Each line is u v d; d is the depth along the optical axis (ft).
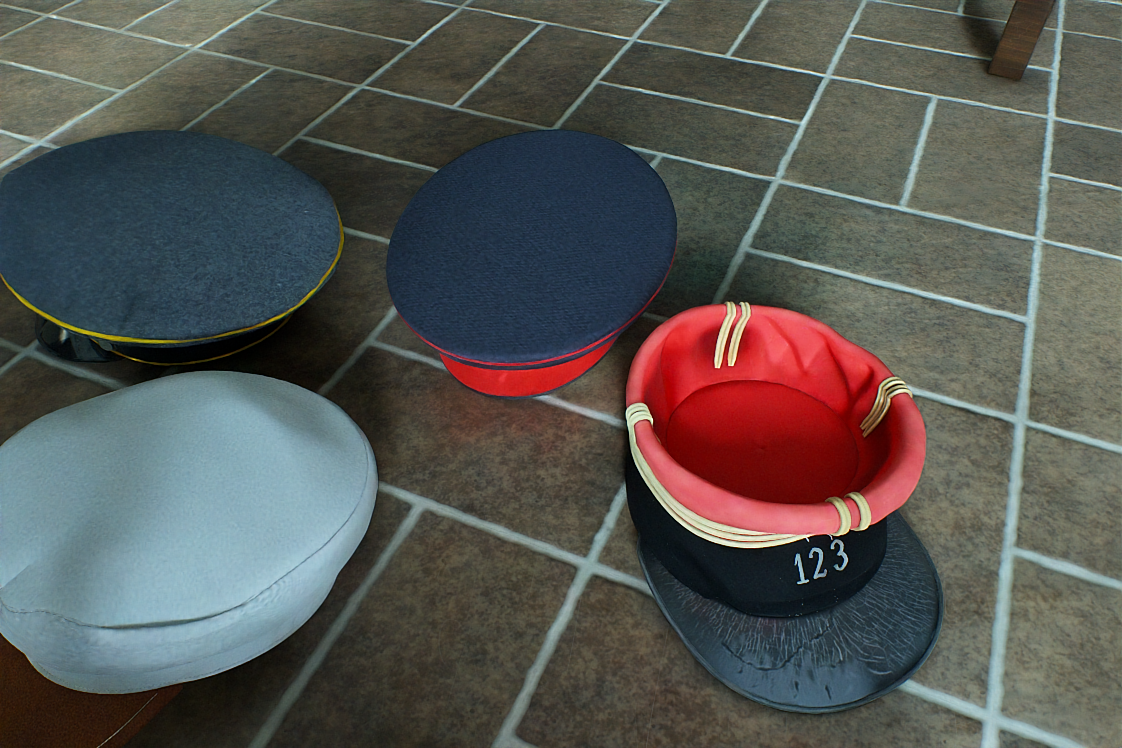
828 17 4.097
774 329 2.038
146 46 3.899
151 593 1.524
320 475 1.764
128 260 2.286
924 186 3.096
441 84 3.640
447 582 1.973
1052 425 2.301
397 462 2.218
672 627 1.893
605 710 1.764
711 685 1.801
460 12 4.147
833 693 1.758
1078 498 2.133
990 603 1.932
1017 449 2.243
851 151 3.262
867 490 1.647
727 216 2.970
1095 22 4.051
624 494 2.145
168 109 3.498
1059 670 1.822
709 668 1.785
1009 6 4.180
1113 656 1.843
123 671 1.544
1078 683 1.802
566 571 1.992
